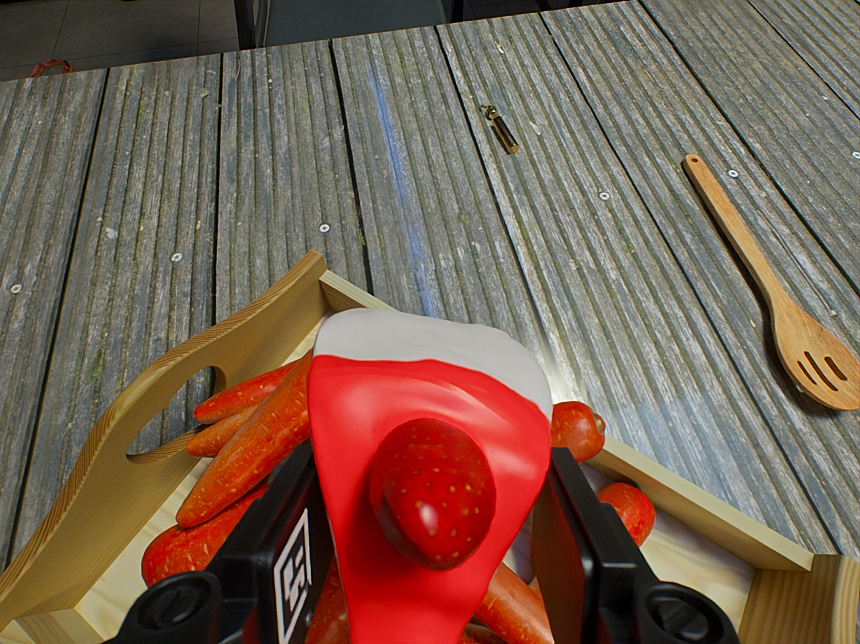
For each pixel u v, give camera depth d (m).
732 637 0.057
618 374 0.381
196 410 0.308
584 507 0.080
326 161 0.502
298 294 0.344
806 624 0.244
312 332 0.391
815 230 0.448
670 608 0.062
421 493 0.062
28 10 2.006
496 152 0.505
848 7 0.626
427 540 0.059
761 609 0.280
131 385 0.254
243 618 0.067
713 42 0.593
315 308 0.378
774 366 0.383
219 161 0.504
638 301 0.414
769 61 0.573
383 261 0.438
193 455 0.287
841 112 0.527
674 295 0.416
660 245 0.442
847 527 0.325
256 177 0.492
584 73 0.567
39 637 0.256
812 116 0.525
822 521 0.327
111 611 0.298
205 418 0.308
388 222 0.460
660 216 0.459
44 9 2.008
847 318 0.403
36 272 0.437
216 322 0.409
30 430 0.366
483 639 0.262
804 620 0.247
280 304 0.330
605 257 0.437
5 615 0.249
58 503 0.251
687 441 0.355
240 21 0.911
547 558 0.093
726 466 0.345
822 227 0.450
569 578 0.076
